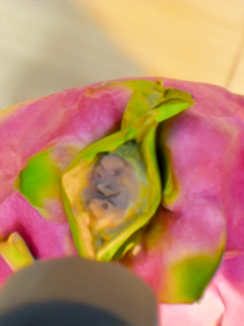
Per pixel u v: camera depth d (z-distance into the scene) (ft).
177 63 0.657
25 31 0.658
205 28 0.652
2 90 0.665
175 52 0.655
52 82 0.663
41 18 0.656
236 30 0.651
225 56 0.654
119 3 0.652
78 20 0.655
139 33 0.654
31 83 0.663
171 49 0.655
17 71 0.663
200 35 0.653
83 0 0.653
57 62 0.660
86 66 0.660
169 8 0.651
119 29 0.655
